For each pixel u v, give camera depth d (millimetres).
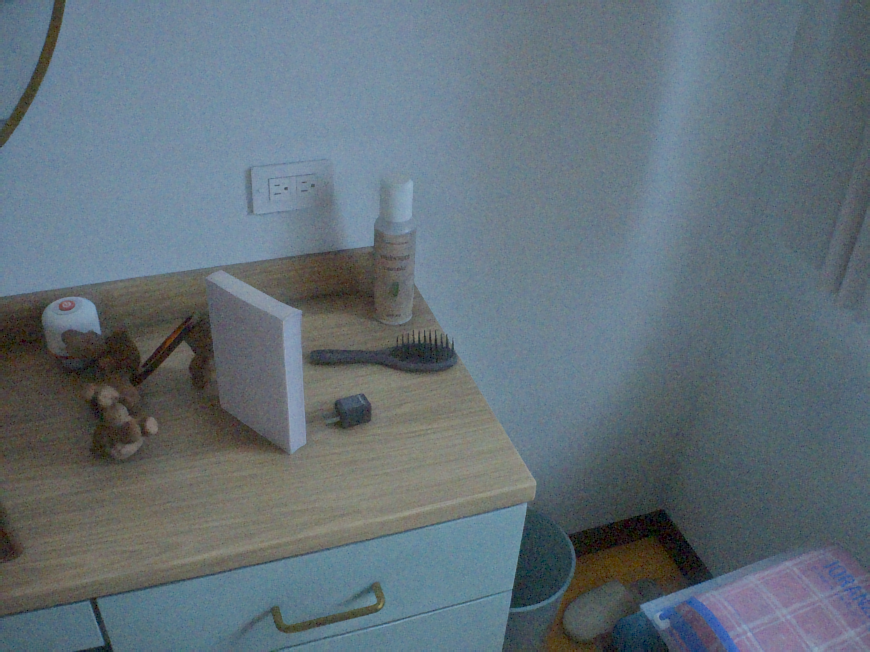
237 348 959
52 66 959
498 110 1211
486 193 1284
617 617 1736
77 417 1011
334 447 1002
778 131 1398
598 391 1629
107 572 826
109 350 1045
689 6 1221
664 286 1532
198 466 959
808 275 1386
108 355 1044
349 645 1031
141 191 1089
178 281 1163
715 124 1364
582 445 1704
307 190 1166
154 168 1078
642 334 1583
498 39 1148
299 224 1202
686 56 1269
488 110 1205
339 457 988
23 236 1062
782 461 1519
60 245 1088
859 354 1301
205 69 1030
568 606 1751
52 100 981
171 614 888
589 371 1588
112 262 1130
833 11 1230
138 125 1039
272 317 888
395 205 1115
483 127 1218
